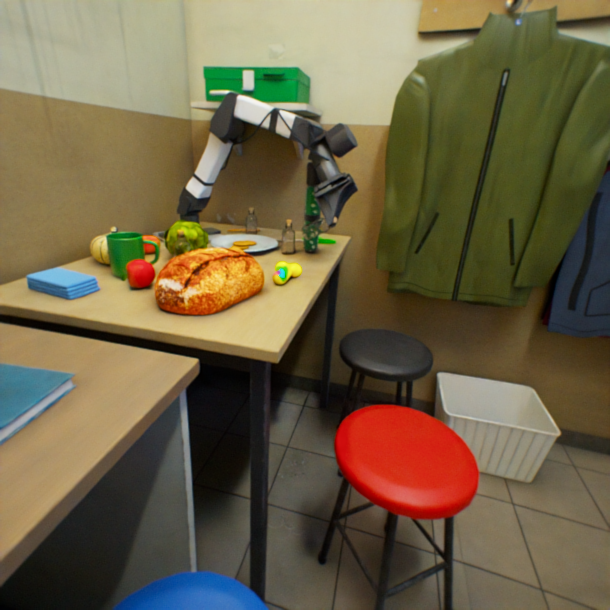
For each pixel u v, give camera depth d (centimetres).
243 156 146.5
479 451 131.8
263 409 69.3
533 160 108.0
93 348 59.4
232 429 150.1
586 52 98.5
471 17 113.1
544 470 138.5
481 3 111.6
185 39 137.5
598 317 122.5
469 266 122.4
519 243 116.1
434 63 107.0
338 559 105.5
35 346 59.5
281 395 171.5
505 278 119.9
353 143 95.7
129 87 113.7
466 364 150.7
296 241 130.8
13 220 85.2
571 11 107.6
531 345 141.6
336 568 103.3
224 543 108.2
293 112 121.8
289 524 114.1
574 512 123.8
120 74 109.8
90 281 80.2
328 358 155.2
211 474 129.7
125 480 68.9
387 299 150.4
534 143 106.6
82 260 101.1
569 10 107.6
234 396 169.5
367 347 122.9
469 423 127.9
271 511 117.7
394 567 104.3
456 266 123.1
